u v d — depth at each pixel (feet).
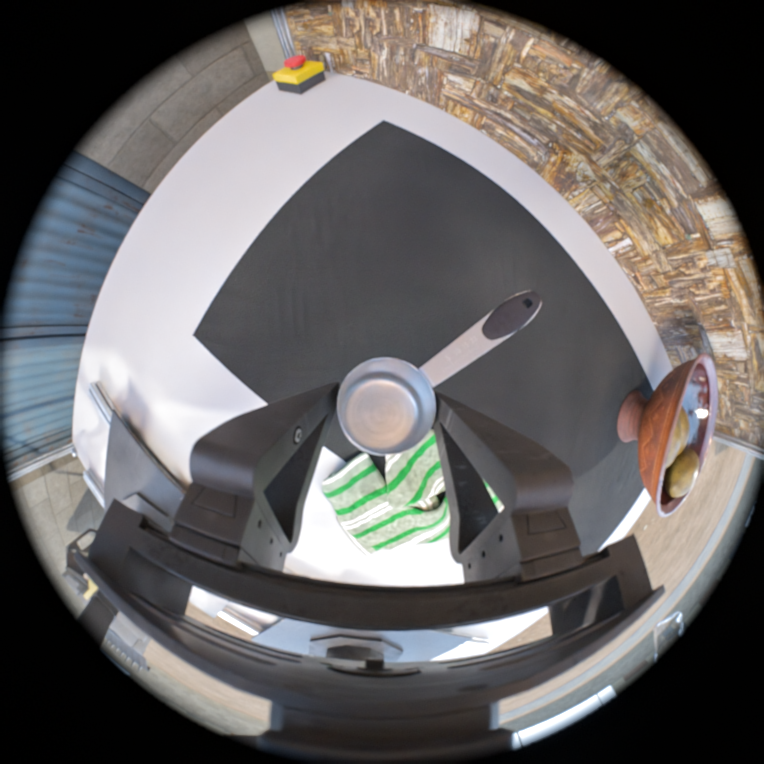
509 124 0.729
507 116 0.685
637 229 0.692
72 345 1.772
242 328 1.007
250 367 1.030
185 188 0.887
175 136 1.228
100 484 1.098
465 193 0.949
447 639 1.173
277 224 0.952
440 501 1.127
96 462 1.084
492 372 1.055
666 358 1.077
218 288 0.983
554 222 0.969
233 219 0.939
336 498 1.065
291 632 1.139
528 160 0.885
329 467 1.095
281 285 0.990
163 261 0.945
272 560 0.191
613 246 0.932
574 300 1.020
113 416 0.923
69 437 2.059
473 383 1.059
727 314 0.387
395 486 0.980
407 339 1.031
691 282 0.559
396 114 0.874
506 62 0.355
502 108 0.651
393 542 1.109
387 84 0.806
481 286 1.008
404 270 0.995
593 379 1.073
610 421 1.108
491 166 0.928
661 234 0.570
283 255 0.973
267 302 0.997
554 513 0.170
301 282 0.991
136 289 0.954
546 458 0.199
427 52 0.467
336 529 1.140
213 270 0.970
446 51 0.424
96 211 1.140
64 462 1.753
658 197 0.434
